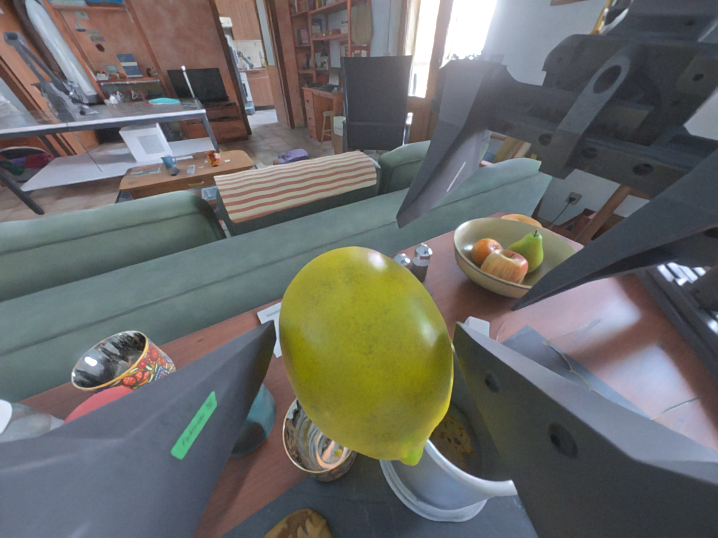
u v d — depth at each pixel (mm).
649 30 87
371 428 71
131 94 3383
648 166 97
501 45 1773
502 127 129
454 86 117
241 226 624
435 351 79
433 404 76
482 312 438
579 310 436
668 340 388
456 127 120
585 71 102
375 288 83
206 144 3259
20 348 372
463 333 85
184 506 55
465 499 184
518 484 61
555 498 51
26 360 378
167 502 50
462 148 130
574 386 54
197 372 60
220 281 476
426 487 205
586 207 1674
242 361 73
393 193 717
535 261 454
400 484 253
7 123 2125
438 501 213
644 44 85
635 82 94
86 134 3991
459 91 116
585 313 431
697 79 80
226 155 2246
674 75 85
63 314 400
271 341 93
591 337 395
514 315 431
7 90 3026
